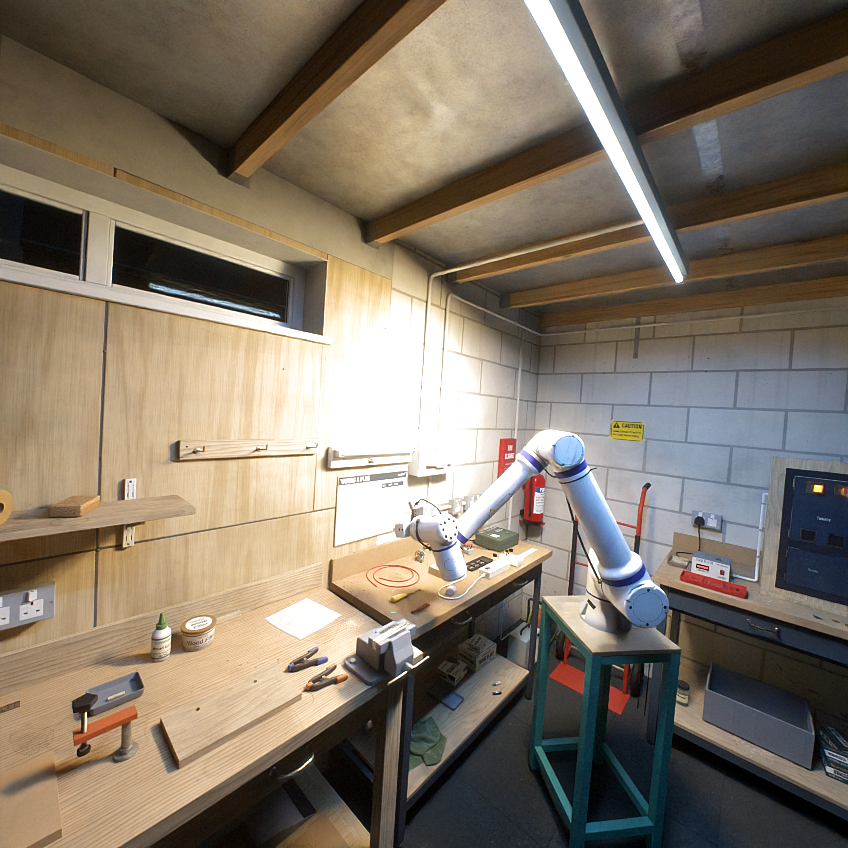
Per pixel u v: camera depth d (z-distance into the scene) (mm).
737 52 781
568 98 930
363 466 1719
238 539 1317
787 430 2006
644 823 1385
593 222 1518
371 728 1667
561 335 2877
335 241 1533
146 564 1116
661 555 2391
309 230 1444
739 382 2150
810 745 1586
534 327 2901
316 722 890
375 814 1152
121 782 710
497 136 1078
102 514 919
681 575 1864
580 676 2385
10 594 877
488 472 2530
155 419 1111
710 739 1739
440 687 1984
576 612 1590
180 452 1150
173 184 1105
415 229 1488
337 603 1436
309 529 1529
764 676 2036
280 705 909
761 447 2077
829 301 1906
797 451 1978
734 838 1461
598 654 1322
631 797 1507
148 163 1056
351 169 1273
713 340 2237
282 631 1236
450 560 1305
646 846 1409
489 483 2549
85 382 988
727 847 1427
